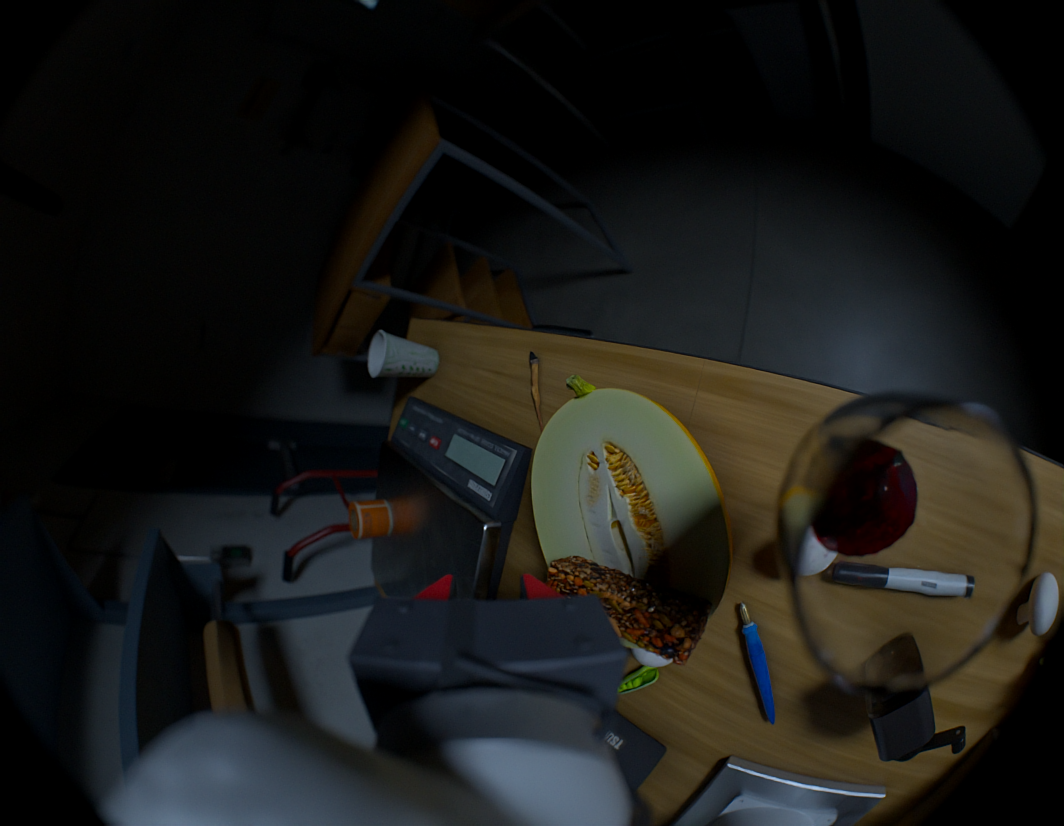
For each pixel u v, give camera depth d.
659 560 0.203
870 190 0.580
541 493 0.286
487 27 0.703
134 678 0.124
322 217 1.930
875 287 0.626
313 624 0.616
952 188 0.309
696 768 0.184
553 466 0.279
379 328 2.457
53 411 0.674
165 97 0.800
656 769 0.214
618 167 1.375
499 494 0.389
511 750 0.052
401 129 0.833
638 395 0.229
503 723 0.060
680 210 1.151
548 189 1.718
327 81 1.504
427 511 0.461
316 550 0.898
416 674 0.087
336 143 1.794
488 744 0.053
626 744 0.218
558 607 0.124
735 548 0.230
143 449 1.134
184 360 1.532
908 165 0.431
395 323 2.534
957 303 0.394
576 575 0.214
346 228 1.114
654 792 0.201
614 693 0.093
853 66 0.440
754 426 0.233
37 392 0.577
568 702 0.074
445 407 0.562
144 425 1.258
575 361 0.375
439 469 0.480
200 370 1.625
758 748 0.152
